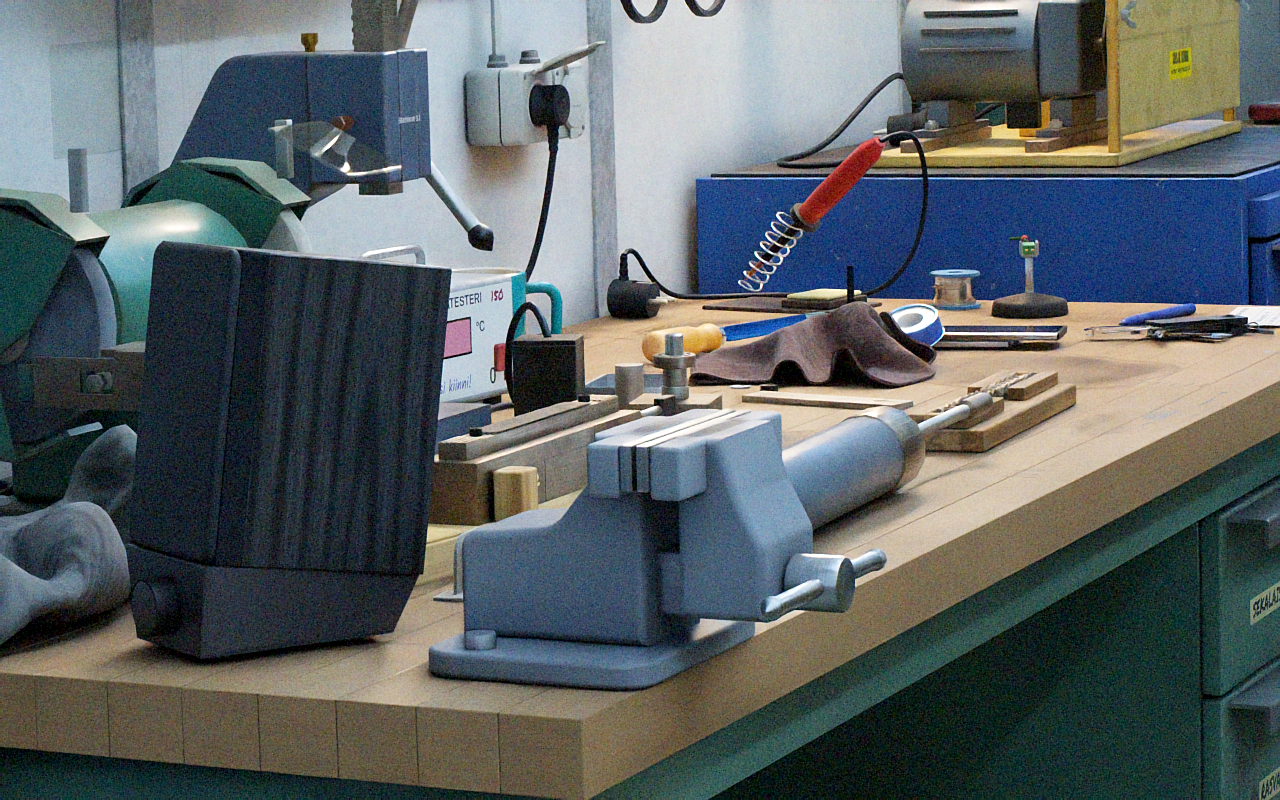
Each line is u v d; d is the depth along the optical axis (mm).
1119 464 2652
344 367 2063
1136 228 3652
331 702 1955
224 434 2034
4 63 2806
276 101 2787
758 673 2079
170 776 2052
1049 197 3695
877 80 4385
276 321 2042
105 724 2031
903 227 3778
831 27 4255
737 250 3875
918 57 3931
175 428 2075
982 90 3919
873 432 2476
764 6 4083
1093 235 3676
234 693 1986
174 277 2087
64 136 2879
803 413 2950
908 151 3867
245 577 2048
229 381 2033
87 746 2039
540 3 3598
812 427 2870
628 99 3778
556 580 2001
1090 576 2709
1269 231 3614
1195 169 3678
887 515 2452
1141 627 3044
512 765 1903
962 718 3133
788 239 3699
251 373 2038
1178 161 3791
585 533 1989
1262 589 3115
